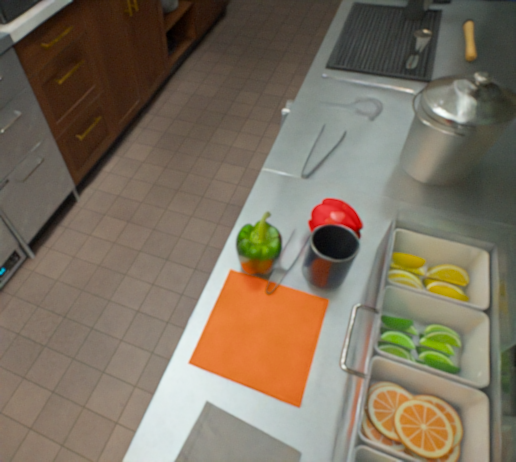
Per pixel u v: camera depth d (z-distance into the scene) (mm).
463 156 723
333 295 668
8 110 1489
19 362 1594
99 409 1459
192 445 541
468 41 1082
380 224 751
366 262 703
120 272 1824
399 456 458
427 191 792
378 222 755
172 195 2097
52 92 1705
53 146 1780
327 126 939
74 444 1393
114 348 1601
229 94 2624
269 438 537
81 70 1835
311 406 564
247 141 2318
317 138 901
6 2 1385
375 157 863
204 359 616
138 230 1969
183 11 2615
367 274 688
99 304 1730
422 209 766
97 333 1647
